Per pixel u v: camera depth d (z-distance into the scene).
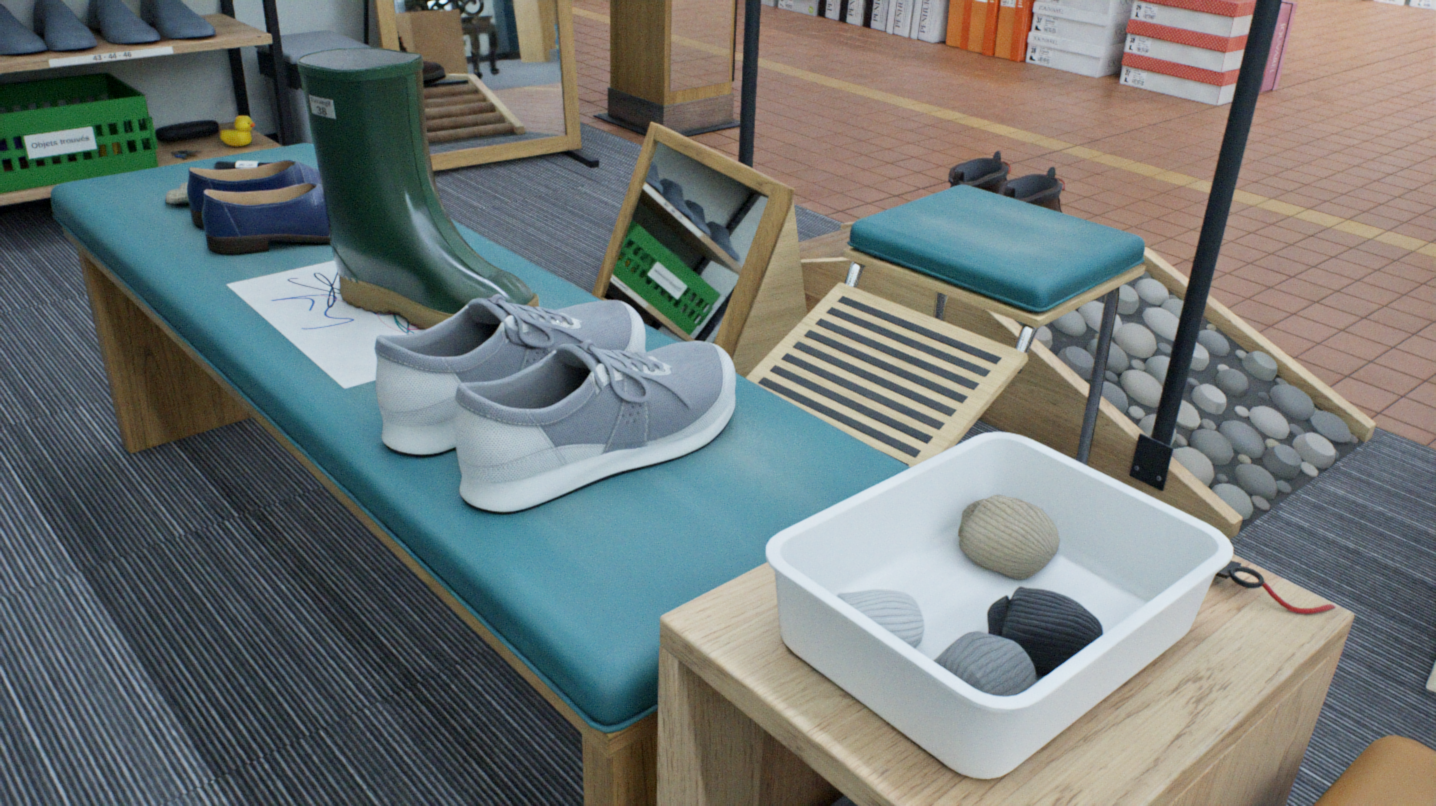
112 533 1.742
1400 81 4.803
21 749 1.363
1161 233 3.072
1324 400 2.154
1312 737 1.456
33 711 1.417
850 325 1.730
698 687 0.819
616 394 1.051
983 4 4.899
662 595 0.931
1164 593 0.716
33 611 1.580
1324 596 1.712
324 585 1.651
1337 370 2.382
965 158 3.612
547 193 3.178
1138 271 1.756
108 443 1.965
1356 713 1.497
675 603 0.923
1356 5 6.479
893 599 0.744
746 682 0.736
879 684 0.696
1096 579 0.836
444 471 1.081
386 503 1.064
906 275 1.715
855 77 4.517
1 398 2.085
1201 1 4.256
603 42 4.915
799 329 1.754
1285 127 4.081
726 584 0.823
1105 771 0.681
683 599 0.928
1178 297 2.313
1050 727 0.681
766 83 4.378
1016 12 4.798
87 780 1.326
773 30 5.270
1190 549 0.790
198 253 1.524
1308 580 1.745
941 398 1.588
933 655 0.757
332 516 1.801
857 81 4.459
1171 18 4.364
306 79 1.258
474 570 0.967
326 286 1.443
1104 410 1.938
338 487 1.142
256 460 1.934
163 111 3.060
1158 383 2.052
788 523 1.026
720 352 1.167
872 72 4.603
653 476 1.086
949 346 1.648
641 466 1.091
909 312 1.715
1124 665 0.722
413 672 1.501
